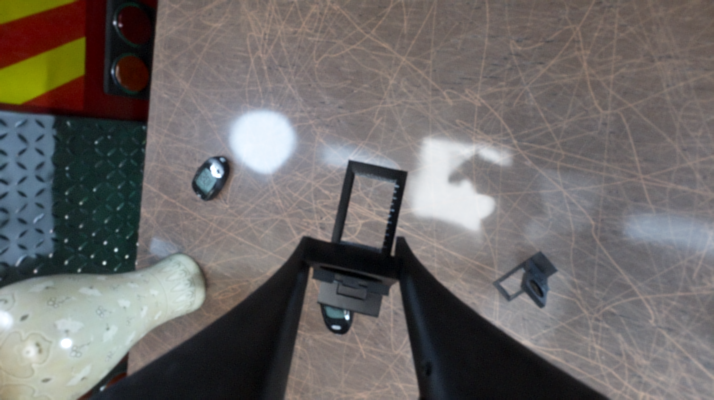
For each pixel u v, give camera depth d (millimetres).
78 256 898
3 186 722
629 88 375
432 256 475
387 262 104
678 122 363
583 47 385
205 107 586
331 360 554
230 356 70
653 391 399
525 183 422
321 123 512
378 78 473
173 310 579
